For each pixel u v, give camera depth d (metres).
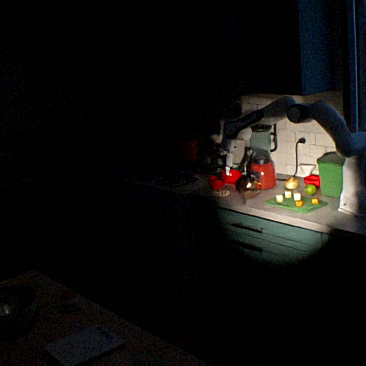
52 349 1.760
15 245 4.166
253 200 3.143
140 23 3.944
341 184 3.006
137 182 3.743
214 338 3.473
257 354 3.253
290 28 2.934
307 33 2.940
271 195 3.203
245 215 3.124
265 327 3.211
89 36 4.366
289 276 2.990
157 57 3.583
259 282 3.164
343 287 2.730
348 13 3.012
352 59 3.097
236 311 3.372
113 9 4.055
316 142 3.372
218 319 3.624
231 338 3.455
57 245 4.415
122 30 4.033
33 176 4.188
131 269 4.031
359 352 2.739
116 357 1.725
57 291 2.217
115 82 4.234
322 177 3.089
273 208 2.981
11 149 4.499
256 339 3.392
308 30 2.942
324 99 3.254
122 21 4.009
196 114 4.114
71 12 4.481
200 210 3.406
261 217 3.035
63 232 4.436
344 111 3.180
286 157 3.577
